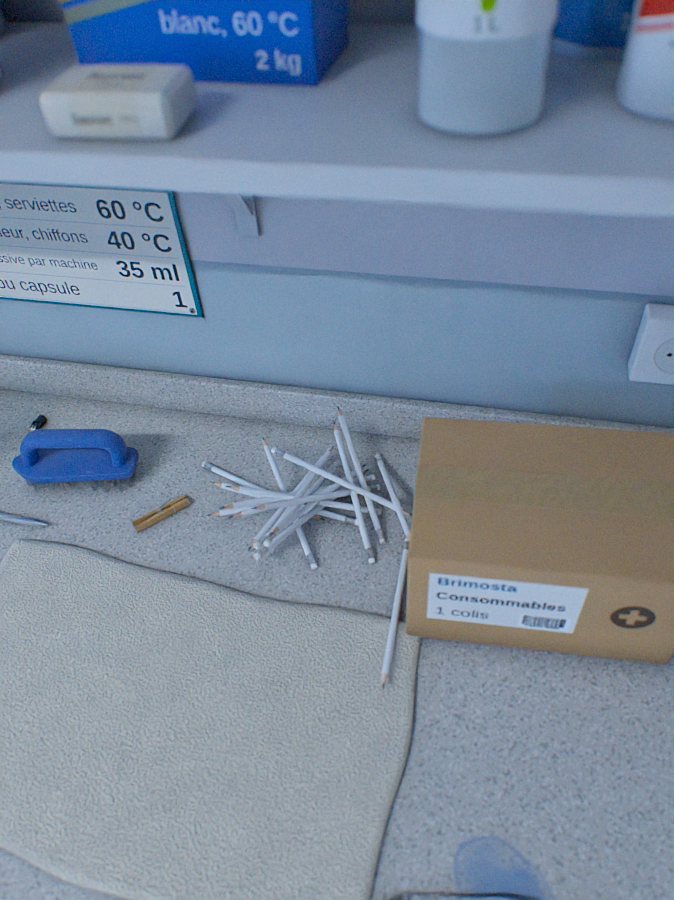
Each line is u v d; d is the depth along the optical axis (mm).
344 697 688
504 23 374
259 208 750
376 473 892
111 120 439
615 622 652
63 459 893
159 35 500
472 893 572
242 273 817
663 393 805
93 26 508
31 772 656
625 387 811
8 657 740
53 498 896
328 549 816
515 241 711
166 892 581
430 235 728
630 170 384
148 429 974
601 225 679
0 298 930
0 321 970
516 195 398
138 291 867
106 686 711
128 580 797
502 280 747
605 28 484
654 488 670
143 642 743
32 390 1038
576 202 393
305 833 607
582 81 475
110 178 450
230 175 429
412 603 684
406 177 405
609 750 643
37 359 1001
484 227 708
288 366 908
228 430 963
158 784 642
